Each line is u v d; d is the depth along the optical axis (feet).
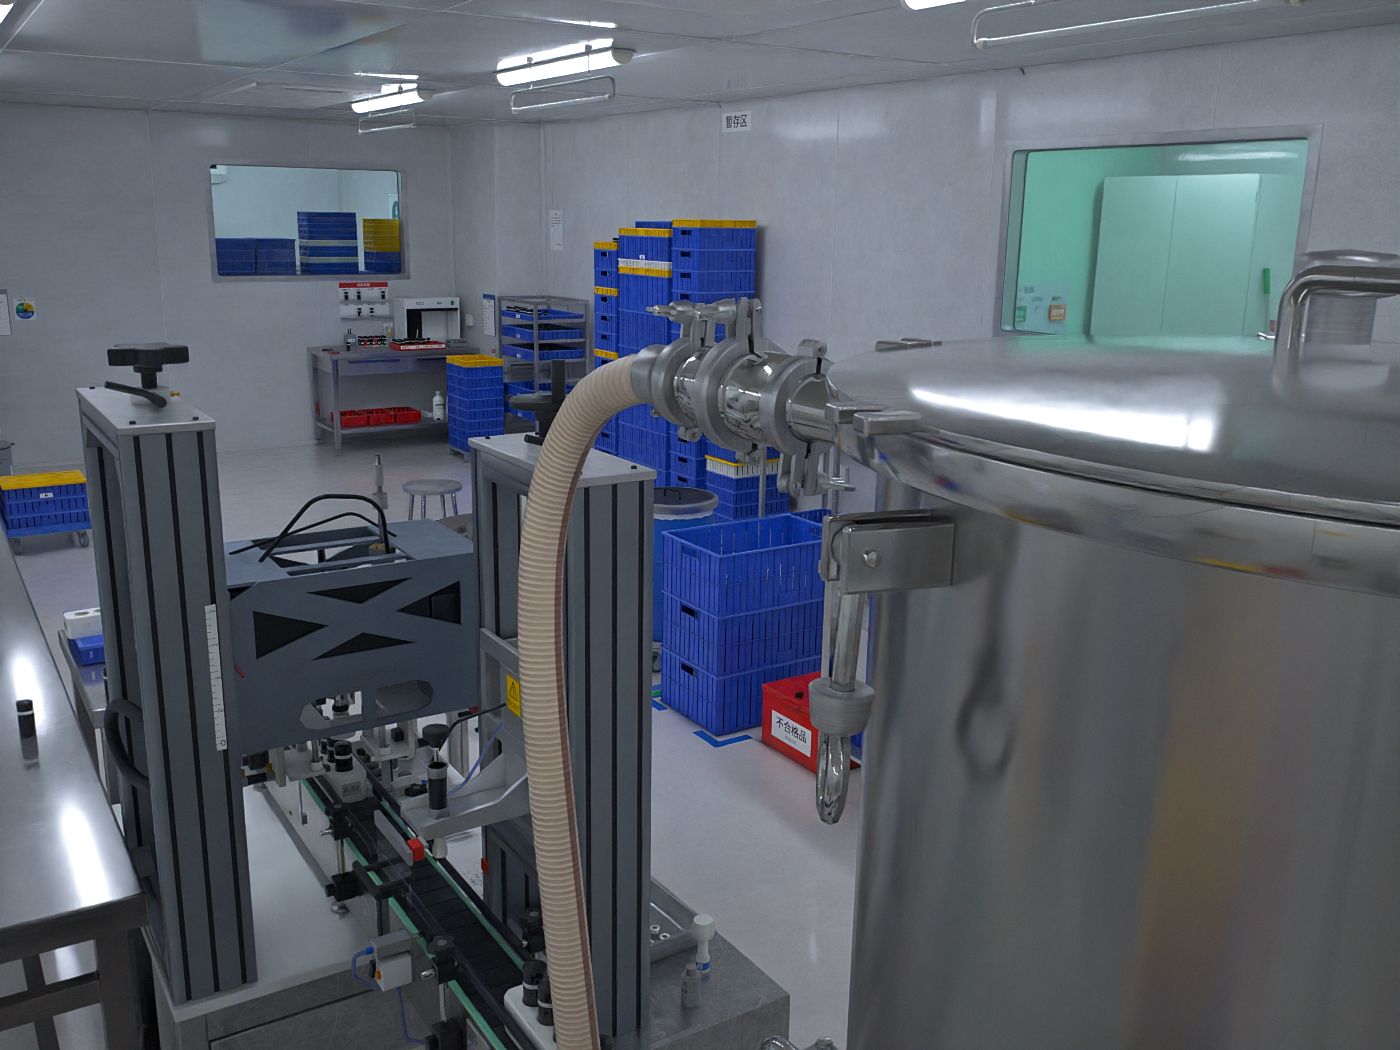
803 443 2.473
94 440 6.408
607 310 26.301
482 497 5.938
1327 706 0.977
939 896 1.340
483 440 5.916
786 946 10.523
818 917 10.968
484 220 31.732
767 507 23.538
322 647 6.325
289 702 6.292
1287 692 0.994
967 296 19.629
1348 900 0.997
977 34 15.005
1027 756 1.190
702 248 23.108
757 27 14.736
